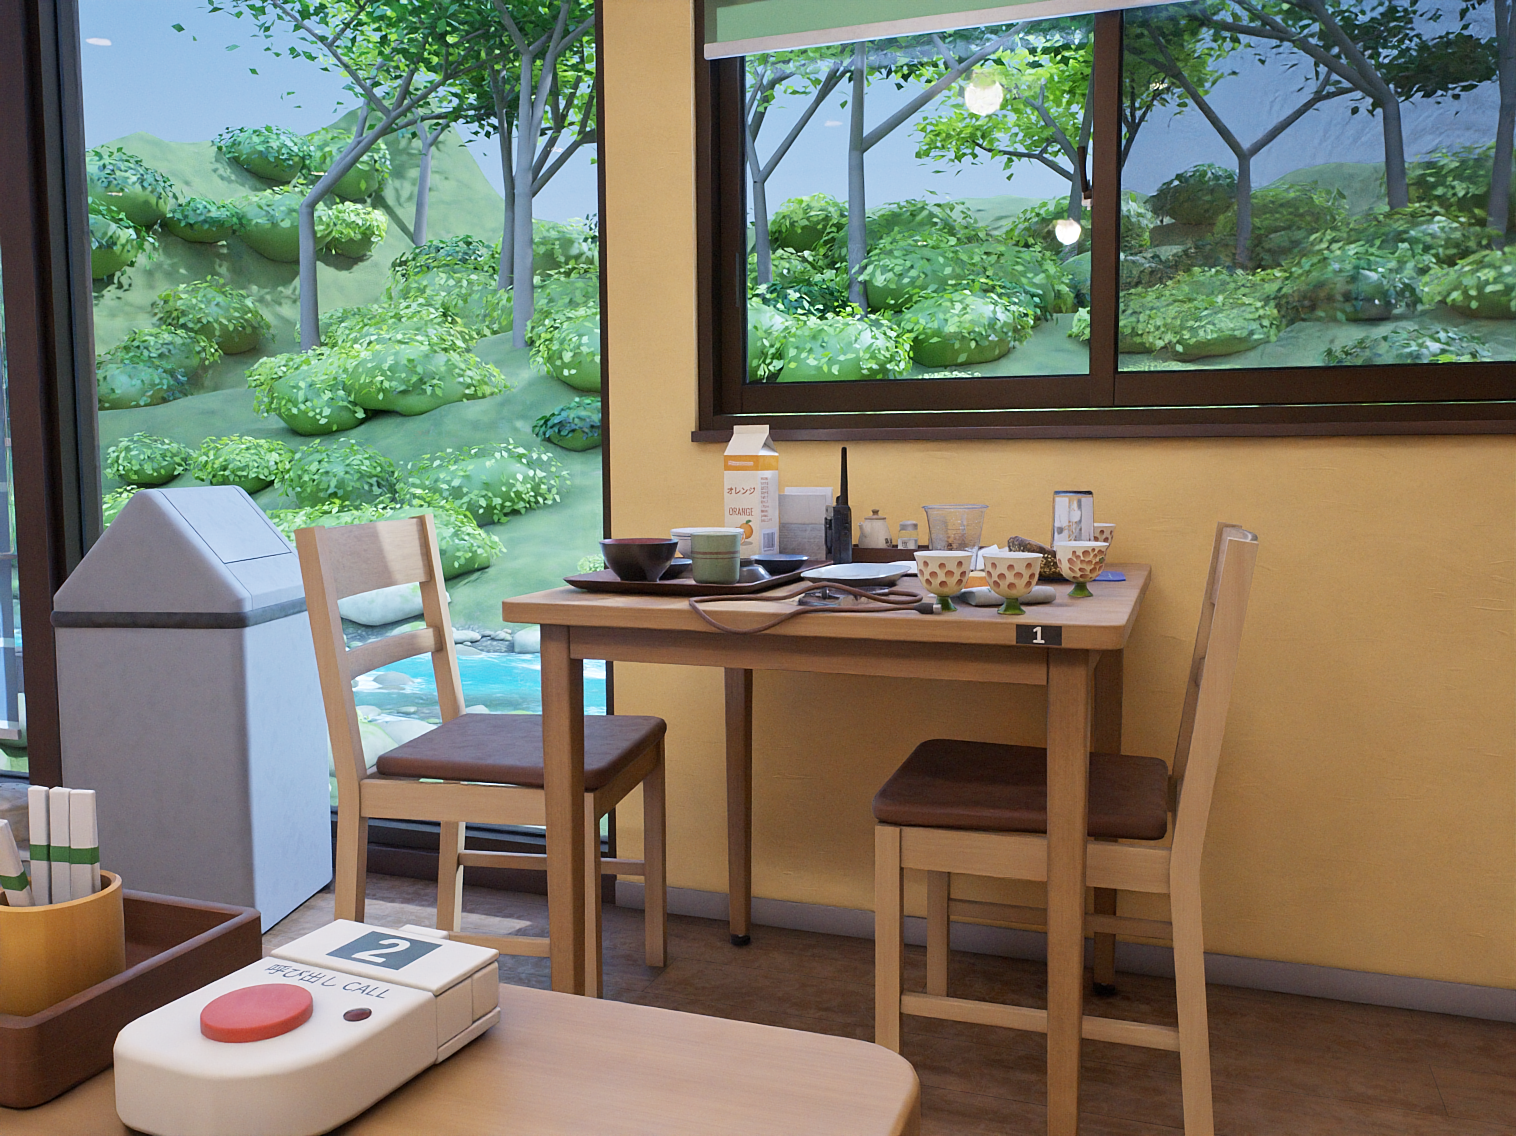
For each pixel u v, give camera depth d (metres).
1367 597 1.978
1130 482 2.087
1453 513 1.928
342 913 1.878
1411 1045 1.875
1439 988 1.978
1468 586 1.929
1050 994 1.421
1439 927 1.979
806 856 2.336
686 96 2.302
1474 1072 1.792
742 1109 0.350
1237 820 2.070
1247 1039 1.897
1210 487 2.045
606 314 2.413
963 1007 1.612
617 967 2.178
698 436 2.324
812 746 2.315
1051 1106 1.432
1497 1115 1.676
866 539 2.115
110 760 2.265
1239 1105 1.706
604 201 2.396
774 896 2.364
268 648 2.322
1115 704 2.008
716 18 2.272
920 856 1.614
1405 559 1.955
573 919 1.631
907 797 1.639
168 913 0.444
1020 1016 1.589
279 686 2.364
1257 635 2.038
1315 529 1.996
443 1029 0.374
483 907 2.471
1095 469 2.105
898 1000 1.633
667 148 2.323
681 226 2.325
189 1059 0.327
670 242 2.335
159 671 2.243
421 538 2.190
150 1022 0.349
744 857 2.256
